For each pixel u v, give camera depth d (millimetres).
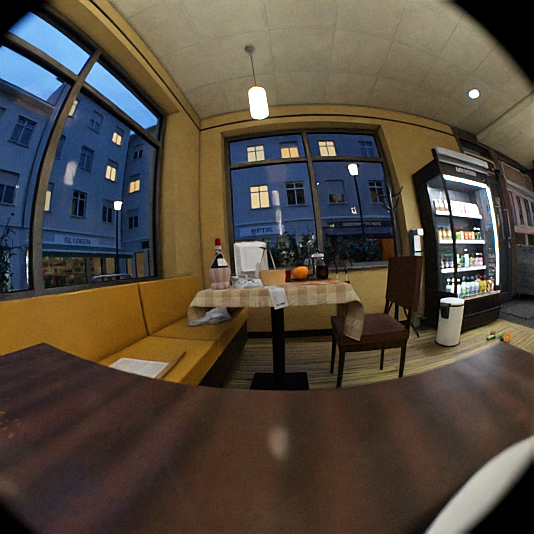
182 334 1167
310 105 2026
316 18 681
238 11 664
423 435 64
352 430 92
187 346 970
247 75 1543
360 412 107
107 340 813
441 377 109
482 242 1416
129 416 112
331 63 1250
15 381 99
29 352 175
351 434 89
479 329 1208
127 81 1041
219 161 2283
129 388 152
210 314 1473
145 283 1202
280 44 1074
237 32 923
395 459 57
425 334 1587
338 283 890
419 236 1797
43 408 86
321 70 1389
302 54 1186
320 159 2214
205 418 121
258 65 1386
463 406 66
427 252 1809
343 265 2239
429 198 1609
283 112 2099
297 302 848
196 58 1209
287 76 1546
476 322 1255
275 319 1190
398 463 54
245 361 1704
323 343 1932
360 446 77
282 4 569
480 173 1141
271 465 76
